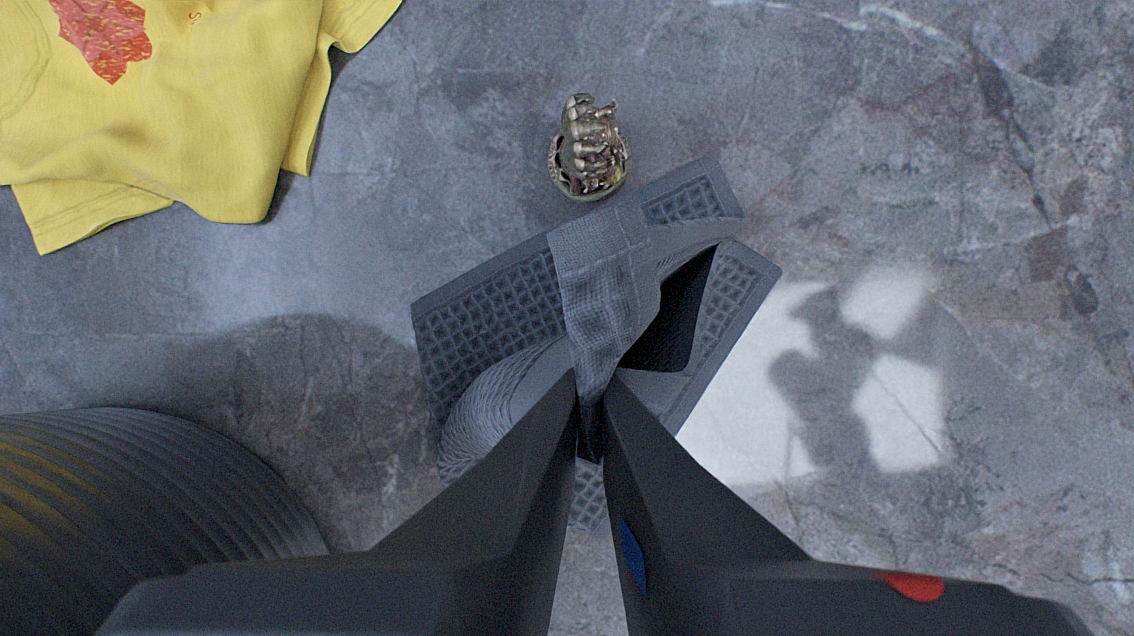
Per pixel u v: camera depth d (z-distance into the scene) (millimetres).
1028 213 340
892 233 344
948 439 350
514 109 347
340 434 364
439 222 353
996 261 342
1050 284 342
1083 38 333
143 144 334
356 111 351
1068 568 353
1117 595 353
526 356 226
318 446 365
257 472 343
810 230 345
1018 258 342
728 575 51
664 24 341
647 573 81
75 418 301
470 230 353
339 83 350
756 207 346
